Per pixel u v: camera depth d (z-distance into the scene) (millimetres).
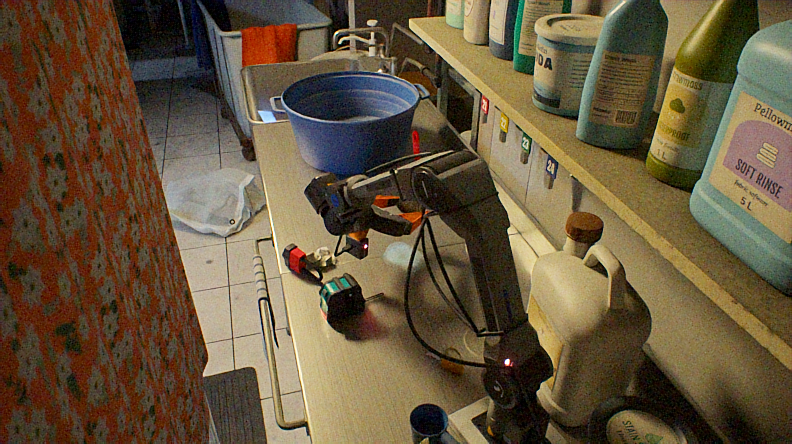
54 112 421
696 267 579
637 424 733
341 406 899
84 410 403
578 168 759
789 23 522
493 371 749
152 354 646
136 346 552
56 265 376
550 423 878
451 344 1013
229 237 2777
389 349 1001
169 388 709
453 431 864
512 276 729
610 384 825
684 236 622
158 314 678
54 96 440
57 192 420
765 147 534
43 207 371
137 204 643
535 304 883
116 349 513
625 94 749
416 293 1126
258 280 1224
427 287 1141
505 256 718
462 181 705
